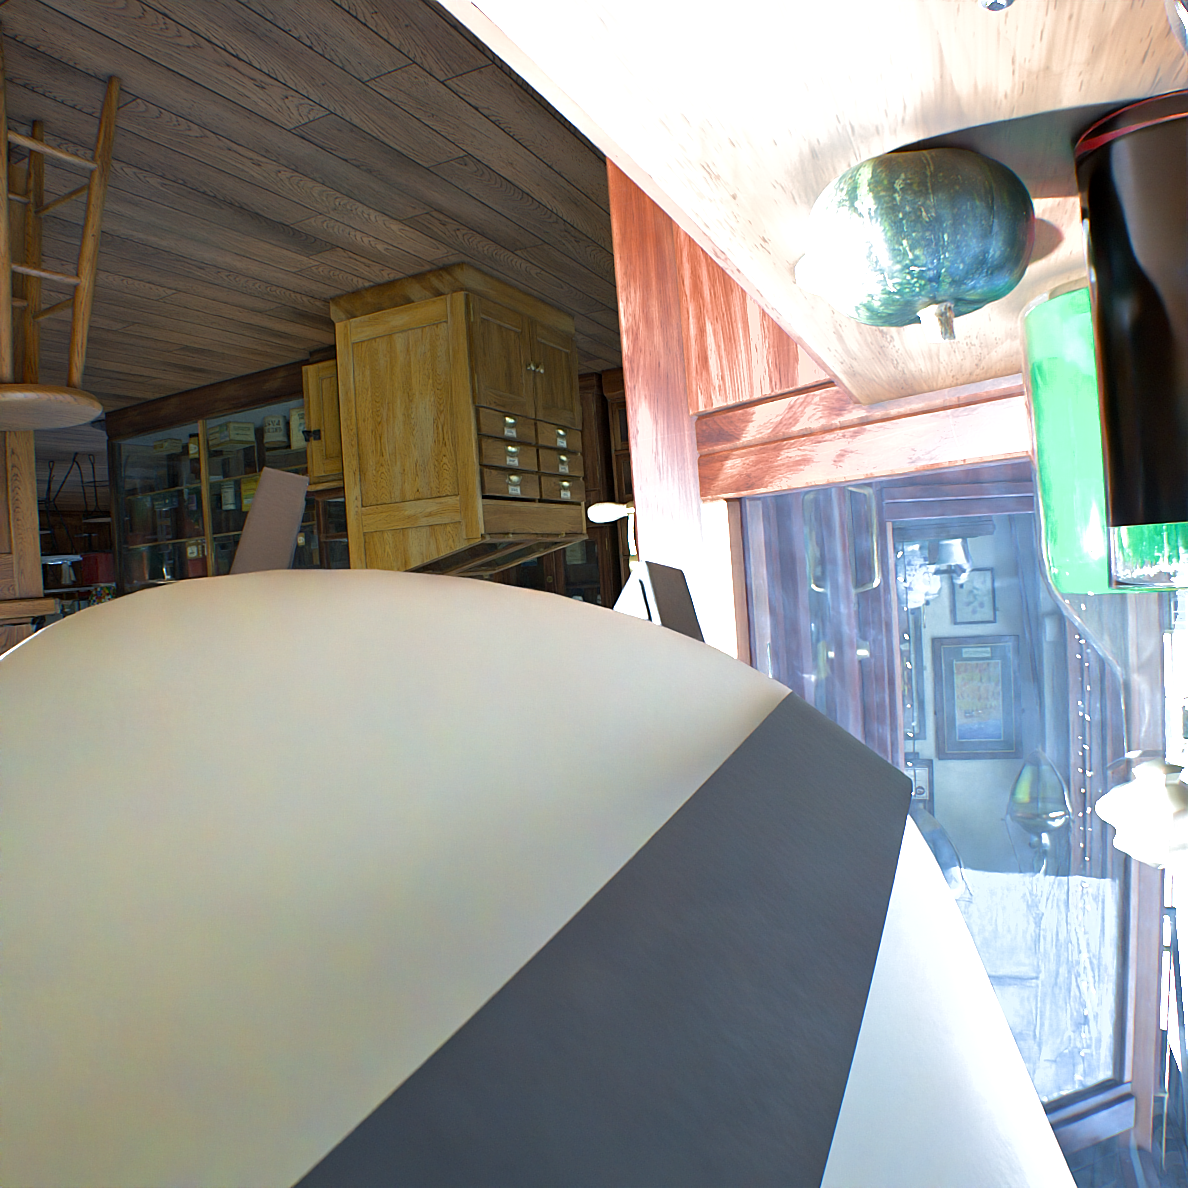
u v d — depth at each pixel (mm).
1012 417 670
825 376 818
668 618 80
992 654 4536
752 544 978
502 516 3224
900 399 757
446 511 3124
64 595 9403
